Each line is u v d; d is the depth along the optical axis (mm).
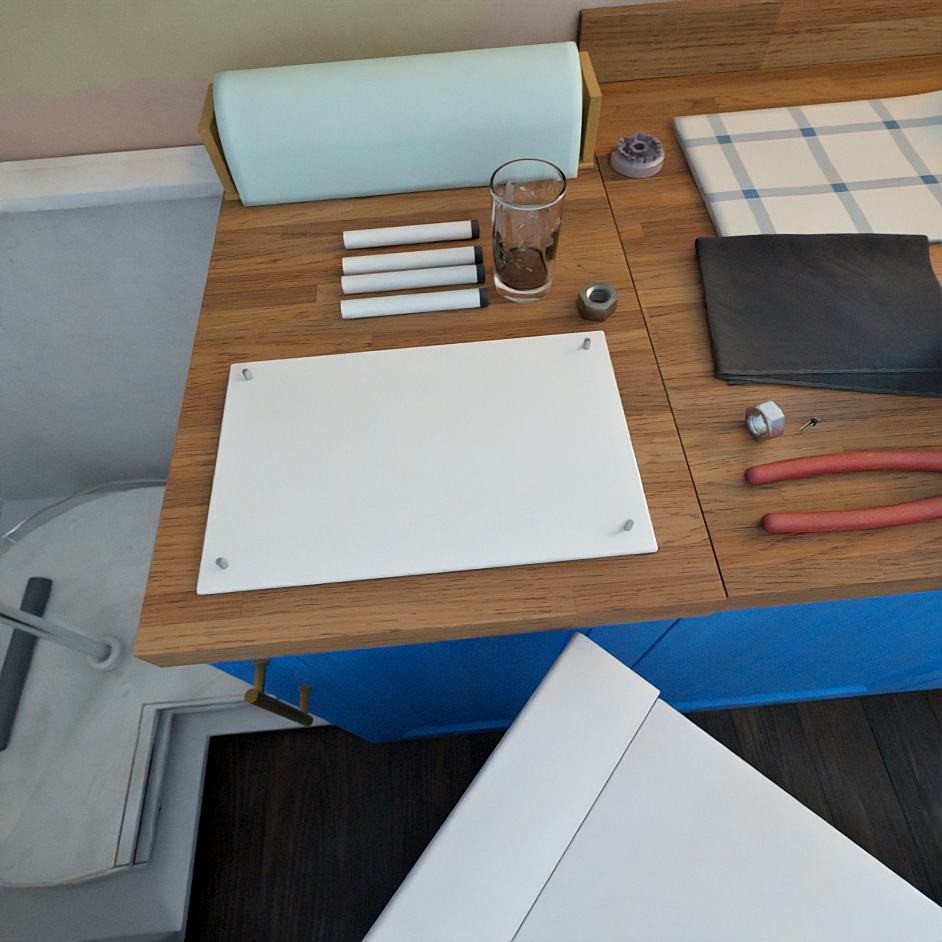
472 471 439
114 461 1284
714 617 498
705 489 432
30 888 1017
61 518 1209
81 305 906
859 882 340
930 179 581
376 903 1069
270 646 395
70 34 625
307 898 1076
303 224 591
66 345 975
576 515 419
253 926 1059
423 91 551
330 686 614
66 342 970
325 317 528
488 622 390
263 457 452
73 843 927
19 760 988
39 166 718
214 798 1161
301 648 407
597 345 494
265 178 583
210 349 515
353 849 1111
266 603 401
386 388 480
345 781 1167
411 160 581
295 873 1096
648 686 396
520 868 351
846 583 394
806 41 673
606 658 406
